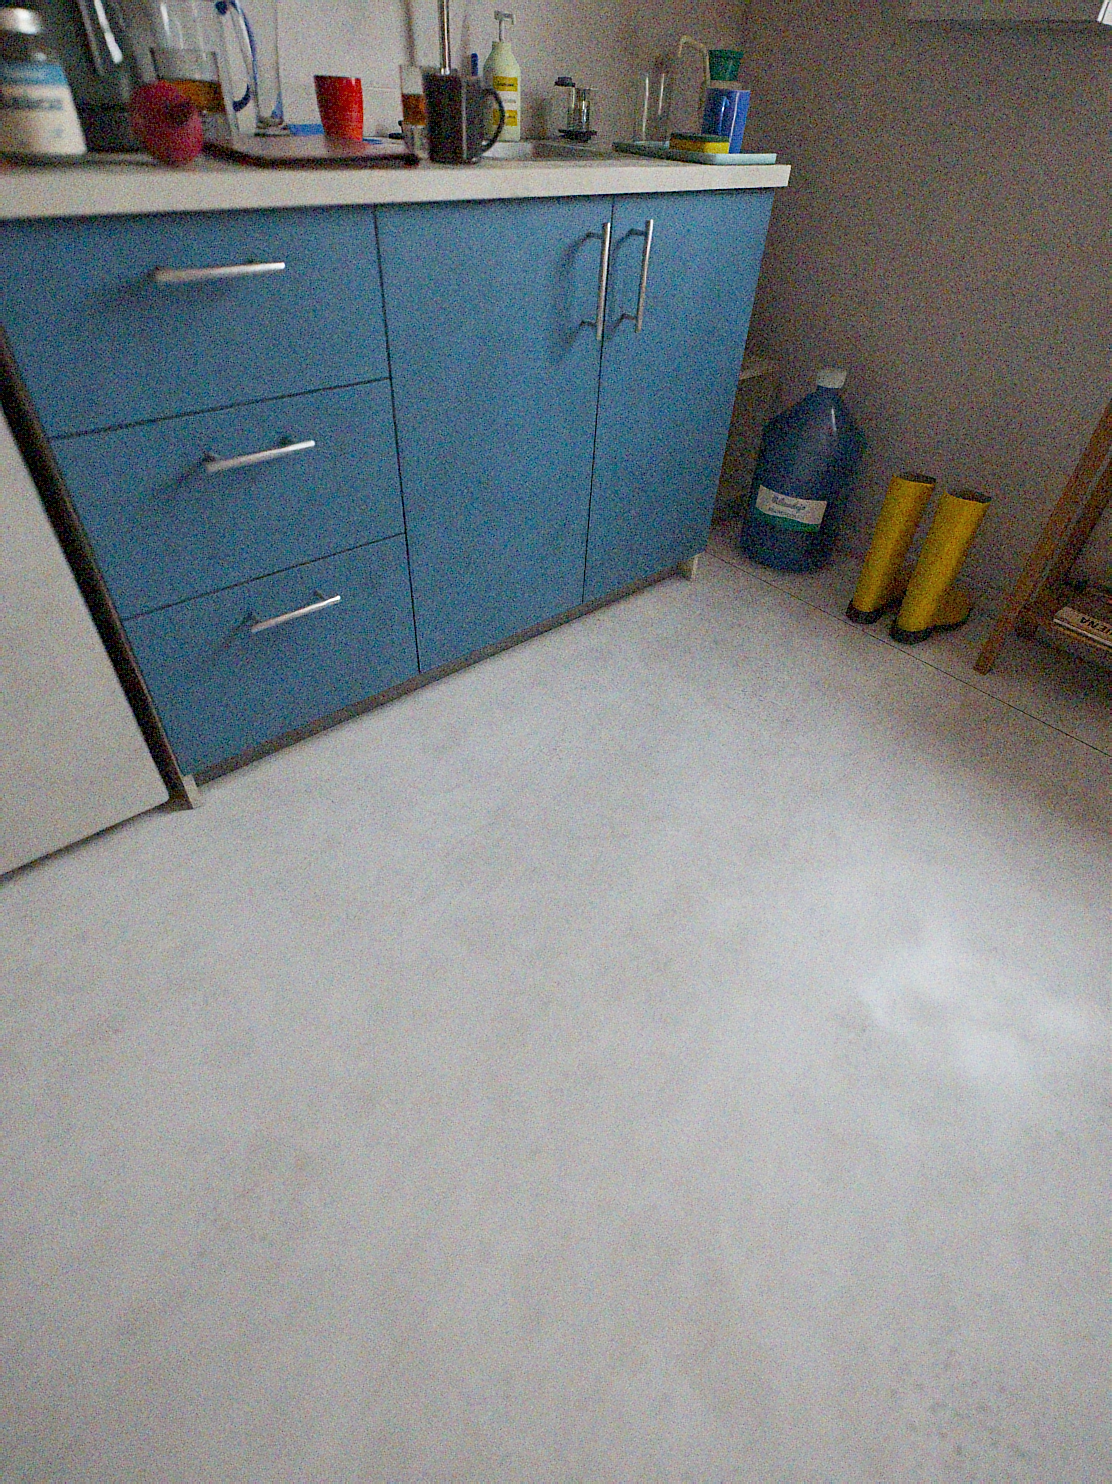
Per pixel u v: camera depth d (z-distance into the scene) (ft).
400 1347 2.539
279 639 4.015
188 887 3.897
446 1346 2.547
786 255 6.464
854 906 4.027
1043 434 5.585
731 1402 2.477
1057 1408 2.508
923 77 5.240
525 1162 2.992
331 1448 2.345
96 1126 3.010
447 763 4.697
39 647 3.283
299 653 4.149
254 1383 2.451
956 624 6.169
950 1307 2.704
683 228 4.388
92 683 3.522
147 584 3.397
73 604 3.283
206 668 3.816
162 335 2.932
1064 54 4.662
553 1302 2.654
